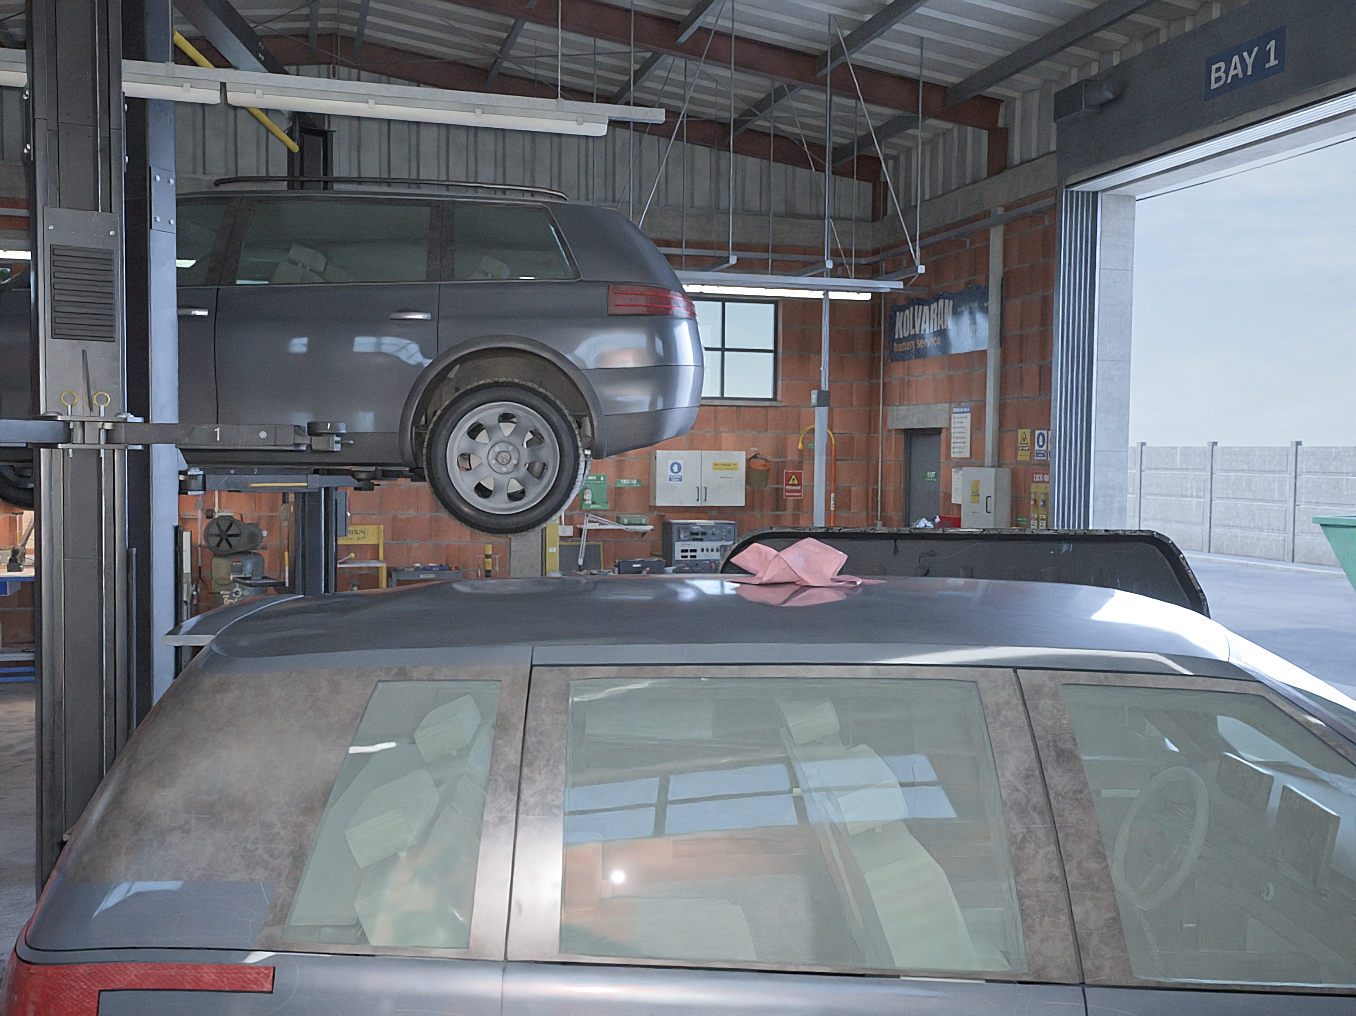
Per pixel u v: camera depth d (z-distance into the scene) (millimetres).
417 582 11427
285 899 2119
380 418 6324
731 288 10859
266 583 8741
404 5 10025
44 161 4225
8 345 6209
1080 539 5496
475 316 6304
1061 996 2139
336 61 10940
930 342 11318
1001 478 10062
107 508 4500
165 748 2236
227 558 10503
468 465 6639
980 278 10537
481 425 6995
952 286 10979
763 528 5418
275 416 6305
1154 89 7941
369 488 6380
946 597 2734
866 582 2975
